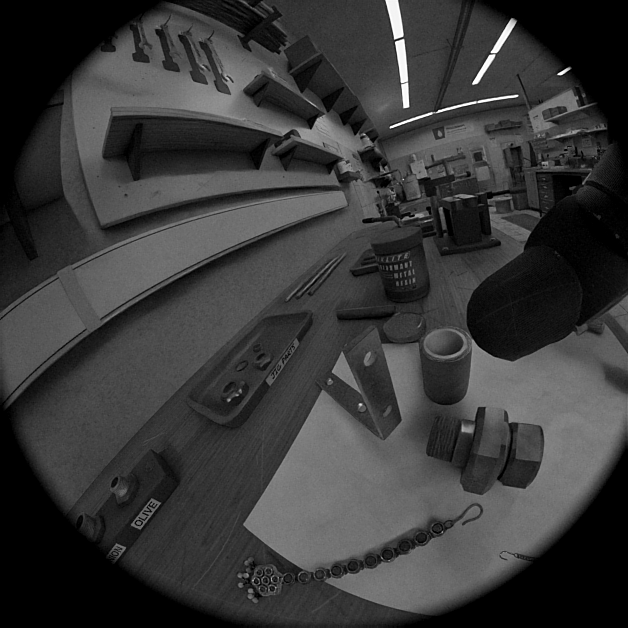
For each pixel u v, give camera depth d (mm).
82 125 121
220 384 256
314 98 1113
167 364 288
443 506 65
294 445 140
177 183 305
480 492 52
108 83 127
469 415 106
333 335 273
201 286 371
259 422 177
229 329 417
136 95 190
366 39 1058
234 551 66
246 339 334
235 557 62
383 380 98
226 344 389
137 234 263
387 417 108
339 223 1067
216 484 120
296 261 673
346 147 1533
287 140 527
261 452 144
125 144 186
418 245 234
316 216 778
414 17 691
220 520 89
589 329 85
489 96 2423
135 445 179
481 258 288
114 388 201
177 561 51
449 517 58
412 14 654
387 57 1390
